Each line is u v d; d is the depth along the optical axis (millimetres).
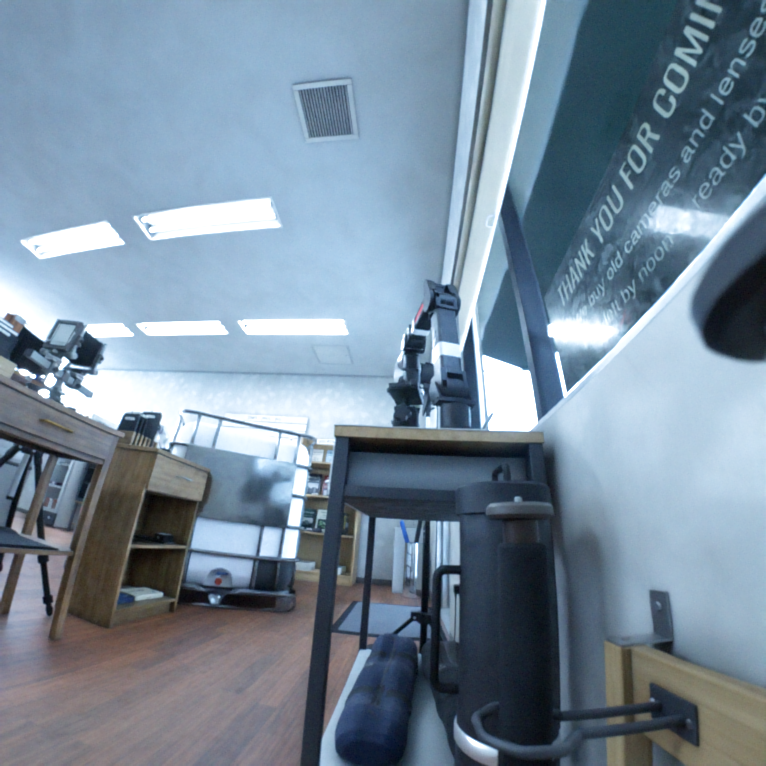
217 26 1210
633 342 331
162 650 985
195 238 2460
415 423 647
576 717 178
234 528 1913
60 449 934
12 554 1643
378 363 4144
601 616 340
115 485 1333
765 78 201
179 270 2803
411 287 2853
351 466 572
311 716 372
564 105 1429
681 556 236
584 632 370
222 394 4538
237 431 2204
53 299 3247
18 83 1289
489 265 2609
